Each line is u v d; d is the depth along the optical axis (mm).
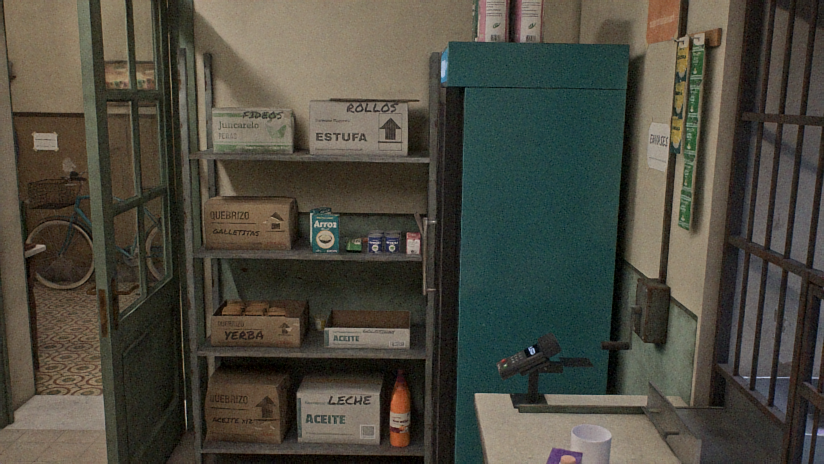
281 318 3465
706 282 2015
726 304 2006
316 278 3808
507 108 2567
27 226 6921
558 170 2608
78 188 6857
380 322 3776
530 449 1835
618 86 2555
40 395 4392
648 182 2501
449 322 2710
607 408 2044
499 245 2657
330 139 3301
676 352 2213
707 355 2054
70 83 6681
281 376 3632
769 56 1791
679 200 2209
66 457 3658
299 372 3902
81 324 5729
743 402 1918
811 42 1597
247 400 3533
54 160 6808
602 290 2690
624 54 2535
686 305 2140
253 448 3525
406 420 3542
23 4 6552
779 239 1994
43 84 6682
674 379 2226
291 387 3727
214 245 3407
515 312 2704
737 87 1919
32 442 3807
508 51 2531
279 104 3644
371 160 3260
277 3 3555
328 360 3890
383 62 3608
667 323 2289
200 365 3877
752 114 1854
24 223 6883
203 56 3568
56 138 6768
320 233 3361
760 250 1788
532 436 1906
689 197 2034
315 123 3283
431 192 3285
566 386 2758
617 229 2869
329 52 3599
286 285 3814
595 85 2554
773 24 1778
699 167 2059
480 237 2652
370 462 3657
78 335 5472
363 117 3294
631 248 2683
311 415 3558
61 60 6643
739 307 2029
